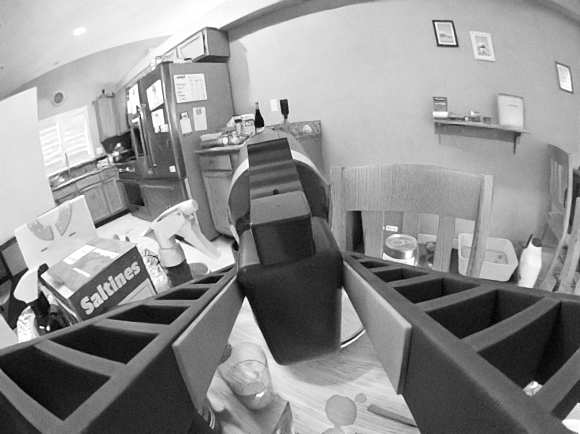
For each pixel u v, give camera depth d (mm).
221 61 2337
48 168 2845
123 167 3225
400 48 1425
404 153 1763
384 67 1563
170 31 4021
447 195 482
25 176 1087
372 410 246
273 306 75
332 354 98
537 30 639
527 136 1109
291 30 1804
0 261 1800
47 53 1761
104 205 3438
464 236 1662
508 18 774
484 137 1329
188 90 1972
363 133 1888
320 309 78
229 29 2076
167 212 269
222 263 2089
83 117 3237
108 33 2567
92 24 1943
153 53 2662
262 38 1979
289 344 88
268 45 1984
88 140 3421
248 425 249
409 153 1739
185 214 274
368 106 1771
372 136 1856
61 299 179
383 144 1831
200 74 2034
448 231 500
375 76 1634
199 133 2175
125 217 3718
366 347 351
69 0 1037
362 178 566
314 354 95
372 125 1819
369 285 52
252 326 430
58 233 655
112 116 3506
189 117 2051
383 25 1402
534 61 812
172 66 1780
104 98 3289
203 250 286
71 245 699
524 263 1128
